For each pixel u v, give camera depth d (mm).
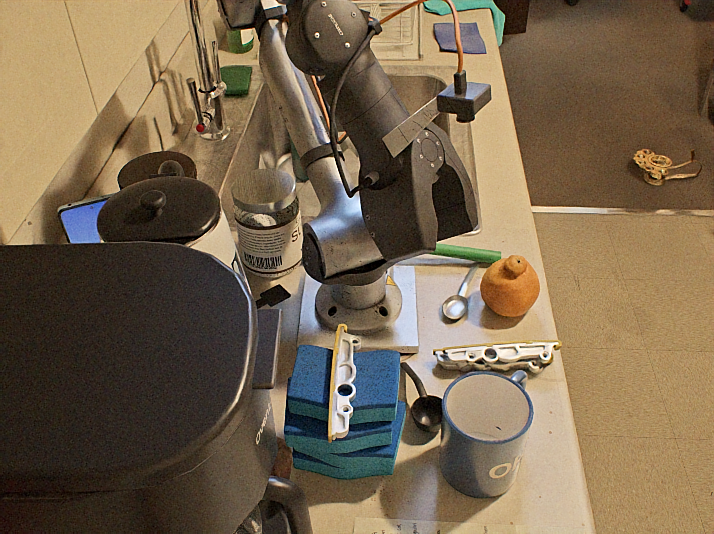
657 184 2603
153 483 336
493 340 815
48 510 348
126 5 256
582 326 2070
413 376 749
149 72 1139
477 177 1072
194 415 351
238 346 385
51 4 202
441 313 852
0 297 423
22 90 188
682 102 3085
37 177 197
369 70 671
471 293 877
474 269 901
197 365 376
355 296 799
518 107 3092
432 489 671
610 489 1661
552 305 2141
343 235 746
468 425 703
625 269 2255
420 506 657
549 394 752
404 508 656
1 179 179
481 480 636
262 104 1332
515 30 3689
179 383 367
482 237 961
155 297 418
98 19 233
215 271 434
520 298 805
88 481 330
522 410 645
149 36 280
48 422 350
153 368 375
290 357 805
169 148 1168
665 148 2800
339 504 662
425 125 641
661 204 2516
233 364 375
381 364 653
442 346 811
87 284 429
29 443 341
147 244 457
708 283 2192
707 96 2914
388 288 839
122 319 405
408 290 866
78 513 351
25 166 190
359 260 761
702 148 2792
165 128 1165
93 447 338
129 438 341
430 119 626
